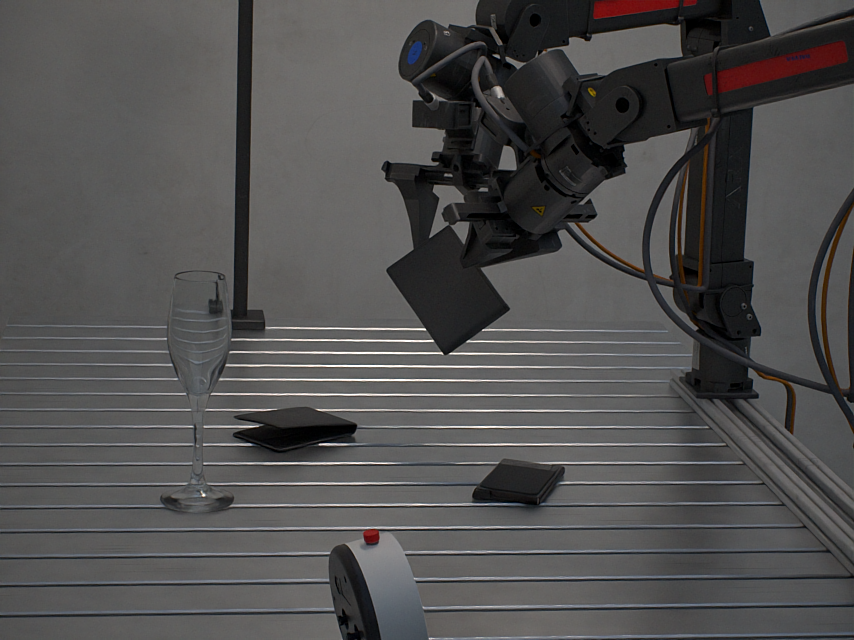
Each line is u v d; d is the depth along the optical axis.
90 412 1.895
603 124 1.516
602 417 1.955
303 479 1.712
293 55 2.538
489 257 1.645
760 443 1.816
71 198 2.544
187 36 2.512
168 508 1.628
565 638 1.378
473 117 1.754
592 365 2.167
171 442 1.807
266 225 2.590
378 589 1.233
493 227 1.607
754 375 2.742
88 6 2.485
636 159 2.638
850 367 1.424
